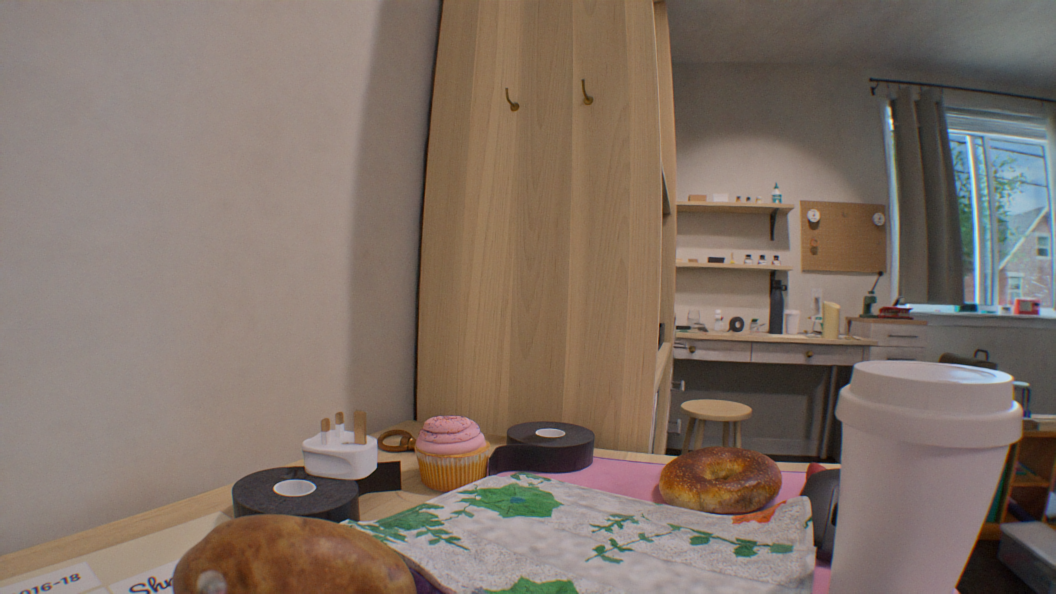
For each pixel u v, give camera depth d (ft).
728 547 0.734
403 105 1.773
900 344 6.053
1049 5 3.692
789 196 8.064
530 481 1.153
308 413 1.360
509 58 1.756
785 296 8.092
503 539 0.796
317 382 1.402
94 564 0.528
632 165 1.582
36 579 0.432
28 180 0.566
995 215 6.613
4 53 0.474
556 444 1.301
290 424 1.284
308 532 0.531
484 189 1.782
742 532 0.817
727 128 8.499
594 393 1.619
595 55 1.631
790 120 8.020
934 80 6.764
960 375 0.473
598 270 1.622
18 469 0.540
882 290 7.349
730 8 6.571
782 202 8.117
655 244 1.553
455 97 1.839
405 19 1.715
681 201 8.170
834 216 7.668
